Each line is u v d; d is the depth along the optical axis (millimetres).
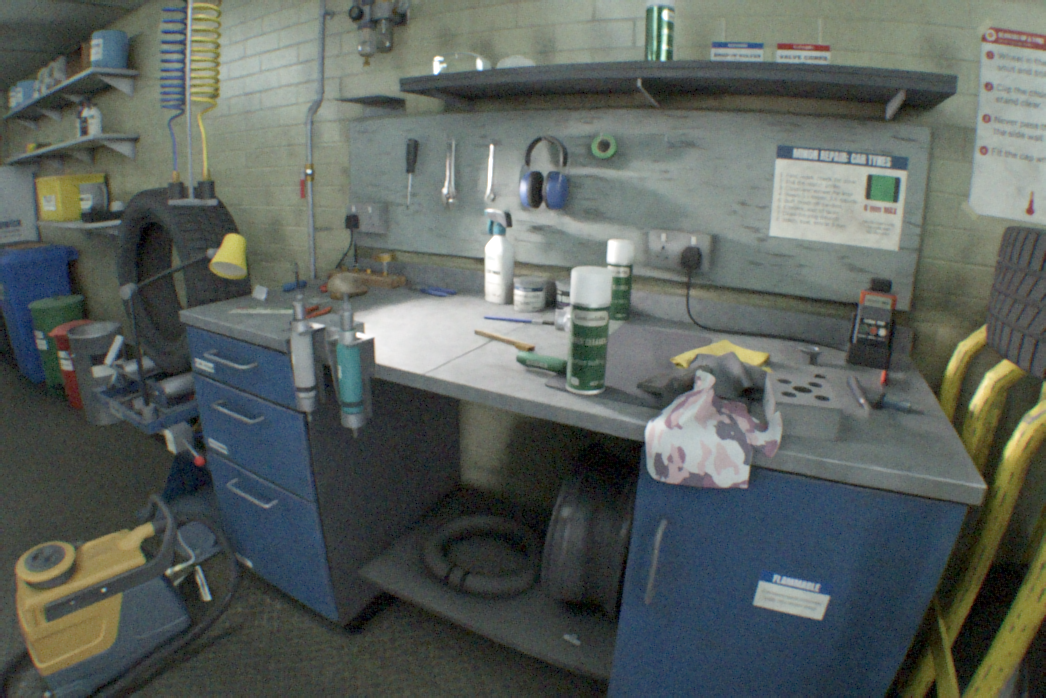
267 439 1231
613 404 844
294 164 1880
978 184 990
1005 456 687
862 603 684
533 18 1369
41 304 2583
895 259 1098
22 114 2895
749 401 862
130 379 1702
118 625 1073
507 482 1745
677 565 810
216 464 1391
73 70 2322
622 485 1177
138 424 1423
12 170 3131
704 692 839
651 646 866
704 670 829
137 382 1711
